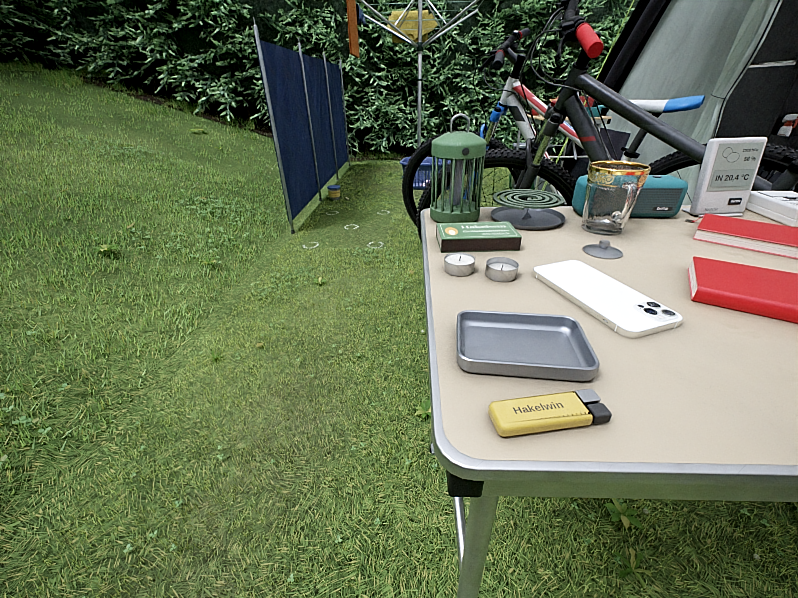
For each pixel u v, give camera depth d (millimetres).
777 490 229
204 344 1460
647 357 300
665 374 282
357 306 1673
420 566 769
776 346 309
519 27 4773
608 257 470
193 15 4755
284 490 922
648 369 287
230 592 736
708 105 2062
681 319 334
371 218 2856
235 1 4533
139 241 2005
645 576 745
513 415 235
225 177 3212
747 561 765
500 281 420
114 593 738
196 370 1328
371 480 940
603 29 4669
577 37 830
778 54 1990
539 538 809
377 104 4755
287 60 2540
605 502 879
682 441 229
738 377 277
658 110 1233
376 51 4940
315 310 1656
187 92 5074
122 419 1134
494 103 5016
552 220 606
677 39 2459
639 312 346
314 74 3221
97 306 1495
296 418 1119
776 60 2000
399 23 3825
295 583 747
